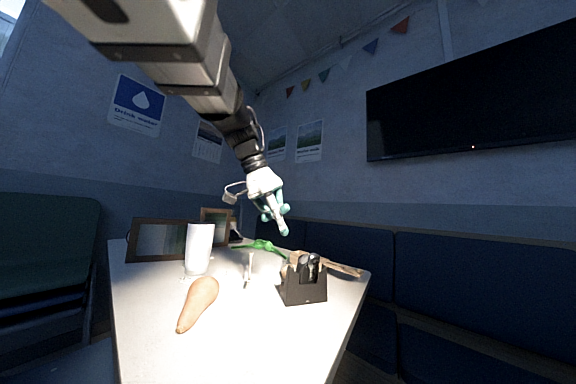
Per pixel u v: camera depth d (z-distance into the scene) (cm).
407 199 90.2
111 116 99.4
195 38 11.1
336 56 136.9
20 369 68.4
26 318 52.8
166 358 20.7
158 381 17.8
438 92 81.6
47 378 36.5
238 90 23.4
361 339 58.5
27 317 53.2
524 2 70.9
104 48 11.2
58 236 77.4
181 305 32.3
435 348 55.3
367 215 102.4
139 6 8.7
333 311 34.8
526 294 56.1
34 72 75.4
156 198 120.4
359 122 115.1
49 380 36.2
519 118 62.7
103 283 95.4
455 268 69.6
